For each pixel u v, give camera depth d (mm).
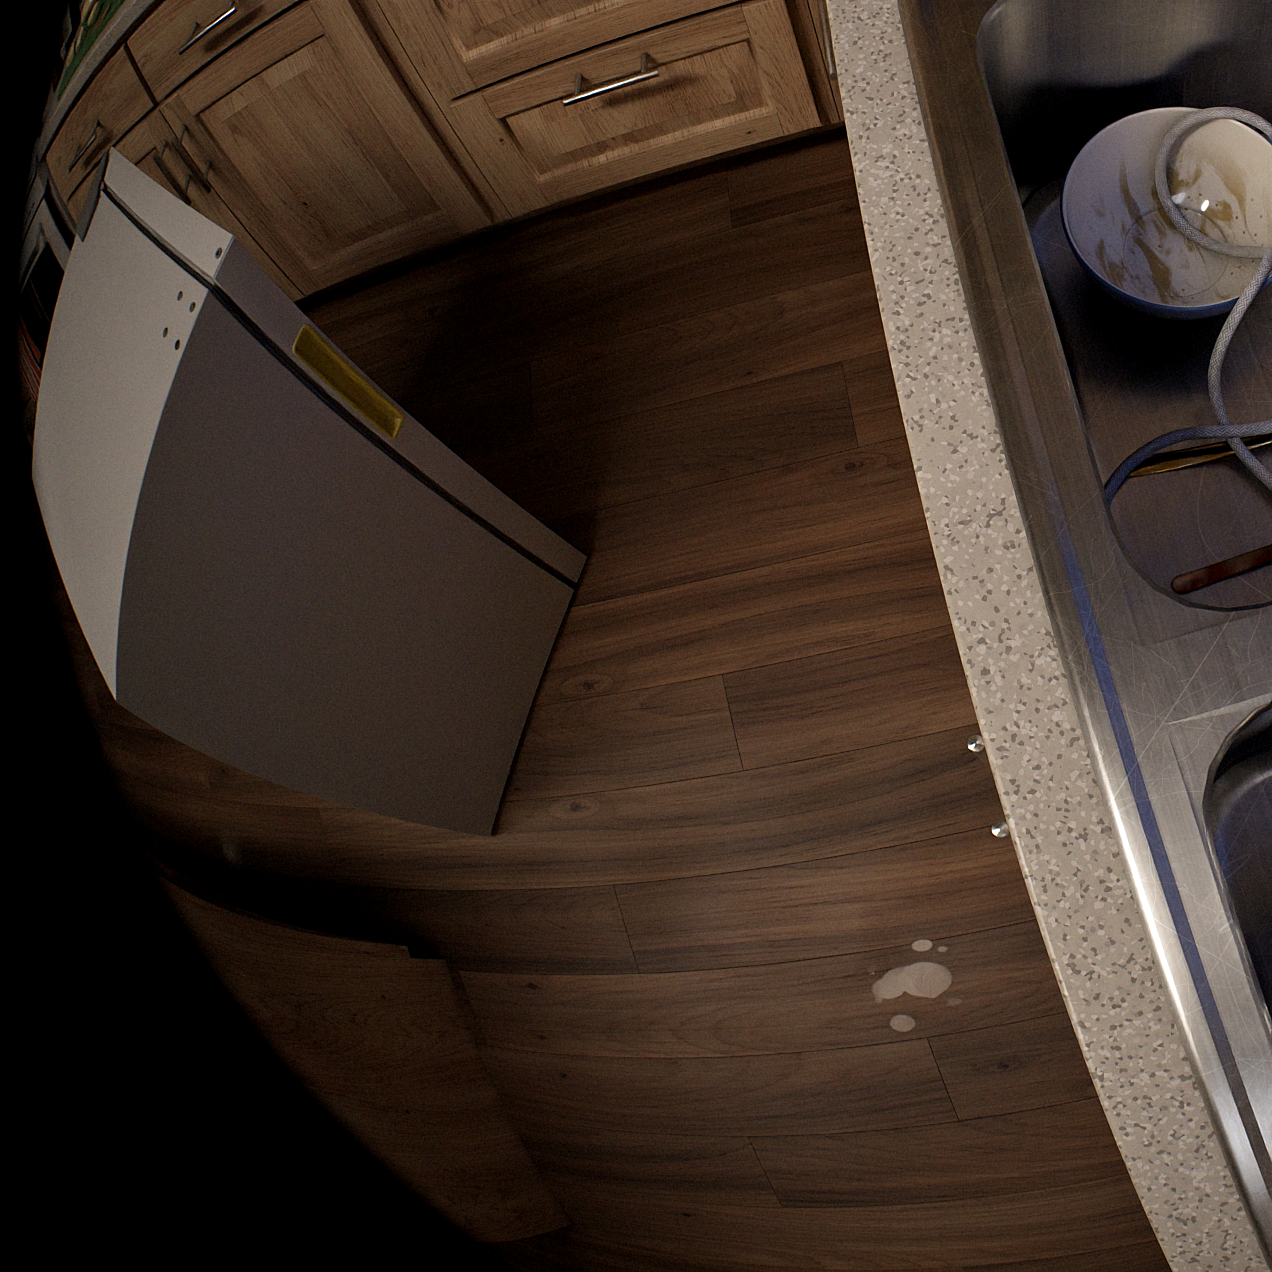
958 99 571
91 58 661
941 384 503
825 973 1141
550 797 1208
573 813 1202
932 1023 1120
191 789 1057
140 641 476
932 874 1212
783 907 1177
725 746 1266
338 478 804
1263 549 661
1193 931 397
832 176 1642
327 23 980
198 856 983
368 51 1055
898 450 1455
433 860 1134
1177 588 653
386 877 1103
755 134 1491
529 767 1223
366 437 861
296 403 725
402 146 1223
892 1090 1071
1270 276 673
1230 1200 338
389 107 1152
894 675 1323
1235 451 680
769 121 1477
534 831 1182
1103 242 735
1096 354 722
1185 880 407
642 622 1330
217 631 612
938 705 1309
